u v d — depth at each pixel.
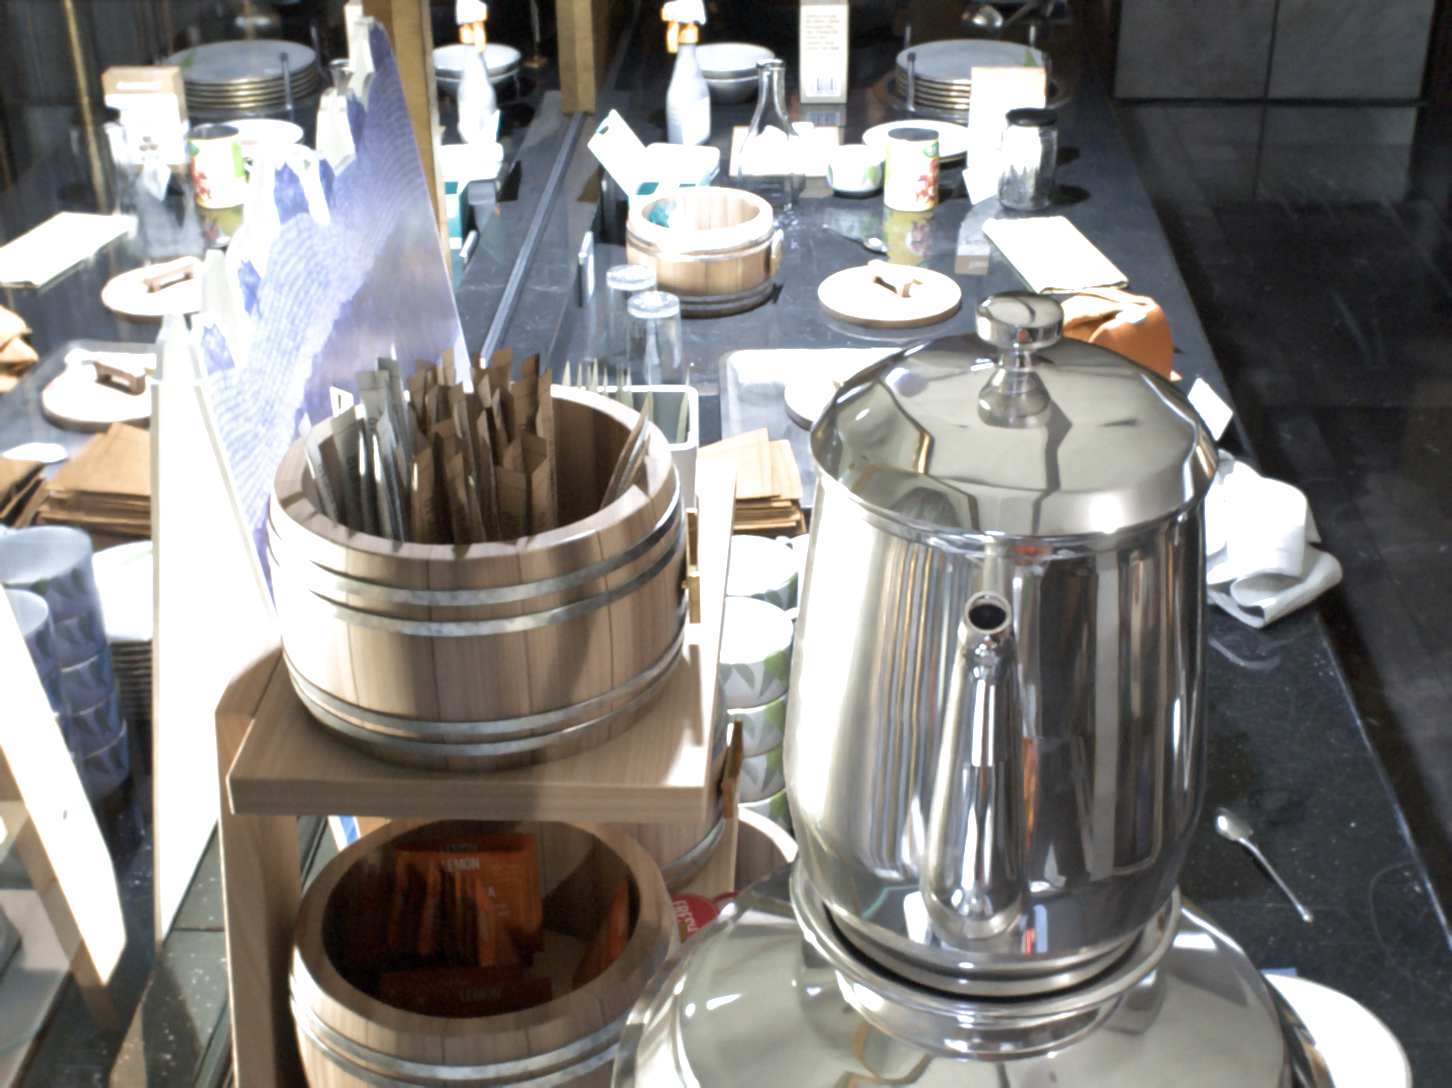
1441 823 3.002
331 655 0.860
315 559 0.845
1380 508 3.880
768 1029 0.601
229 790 0.876
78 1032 1.295
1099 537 0.481
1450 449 4.100
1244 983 0.625
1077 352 0.528
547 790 0.867
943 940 0.535
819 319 2.479
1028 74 2.877
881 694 0.513
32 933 3.854
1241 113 6.135
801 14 3.209
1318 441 4.141
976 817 0.485
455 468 0.846
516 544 0.830
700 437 2.190
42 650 3.961
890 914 0.541
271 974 0.953
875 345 2.405
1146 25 6.133
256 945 0.946
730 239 2.447
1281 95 6.217
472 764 0.869
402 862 0.995
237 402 1.222
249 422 1.239
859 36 3.644
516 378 2.189
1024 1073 0.571
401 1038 0.887
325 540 0.838
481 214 2.656
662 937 0.944
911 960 0.552
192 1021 1.303
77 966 5.720
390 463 0.863
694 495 1.036
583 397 0.957
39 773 3.950
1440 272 4.959
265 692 0.933
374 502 0.872
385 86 1.650
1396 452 4.091
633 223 2.489
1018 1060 0.572
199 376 1.172
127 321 3.454
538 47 3.031
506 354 0.954
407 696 0.850
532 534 0.850
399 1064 0.890
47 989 3.714
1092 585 0.489
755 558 1.540
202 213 3.342
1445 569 3.670
